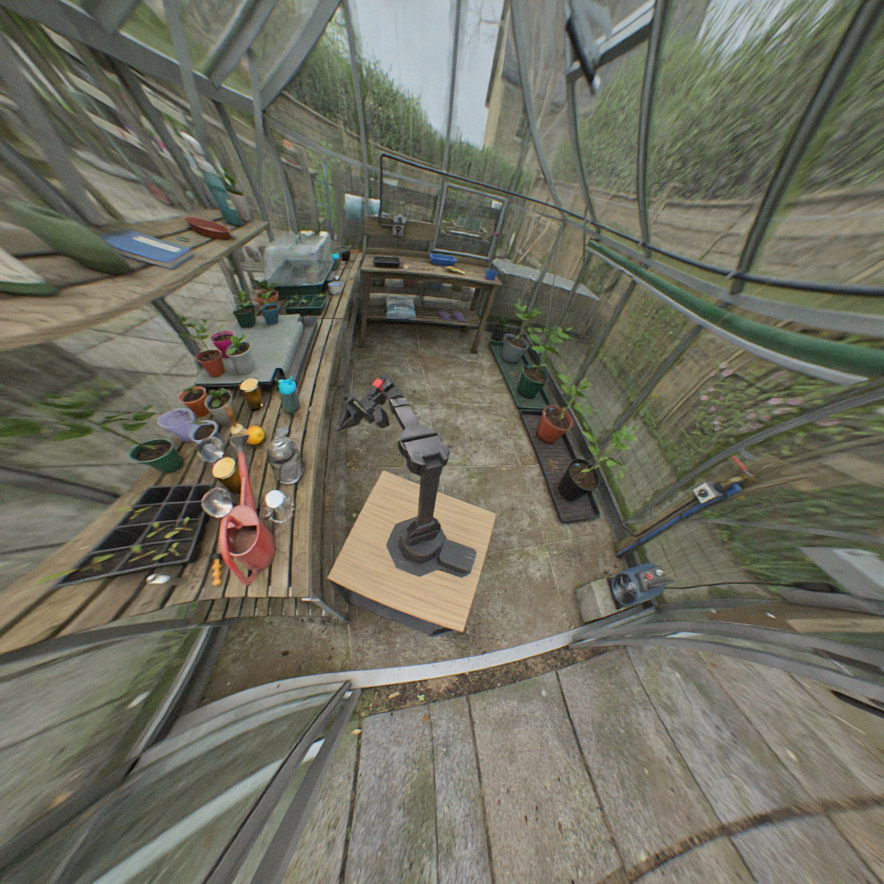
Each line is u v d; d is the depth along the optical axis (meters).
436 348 2.805
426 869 0.890
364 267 1.991
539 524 1.846
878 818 1.306
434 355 2.723
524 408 2.484
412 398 2.302
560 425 2.181
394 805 0.924
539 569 1.648
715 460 1.199
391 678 1.134
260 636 1.109
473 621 1.393
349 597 1.183
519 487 1.992
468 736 1.053
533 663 1.294
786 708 1.435
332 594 1.081
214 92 1.215
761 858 1.125
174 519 0.657
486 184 1.906
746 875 1.091
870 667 0.558
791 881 1.124
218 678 1.007
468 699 1.141
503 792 0.993
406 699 1.095
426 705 1.093
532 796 1.007
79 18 0.819
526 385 2.488
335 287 1.568
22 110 0.609
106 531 0.622
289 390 0.900
